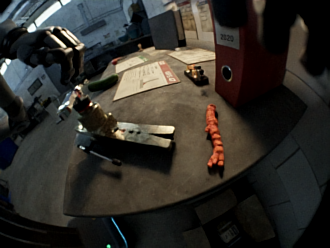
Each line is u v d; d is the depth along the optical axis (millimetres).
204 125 186
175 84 307
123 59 889
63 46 85
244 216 348
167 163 162
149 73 417
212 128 158
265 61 119
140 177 158
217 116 190
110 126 217
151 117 240
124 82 427
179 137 186
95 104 187
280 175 248
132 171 168
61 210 806
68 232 378
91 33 3476
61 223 687
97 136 193
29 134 3269
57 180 1124
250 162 116
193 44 660
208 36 465
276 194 253
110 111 309
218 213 427
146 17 1177
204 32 473
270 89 181
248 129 149
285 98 147
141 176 159
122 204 135
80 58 119
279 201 218
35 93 4315
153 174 156
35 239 140
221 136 161
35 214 748
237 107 187
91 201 146
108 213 128
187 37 674
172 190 133
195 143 169
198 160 150
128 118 261
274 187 279
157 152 179
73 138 1643
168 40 622
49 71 3927
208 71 317
